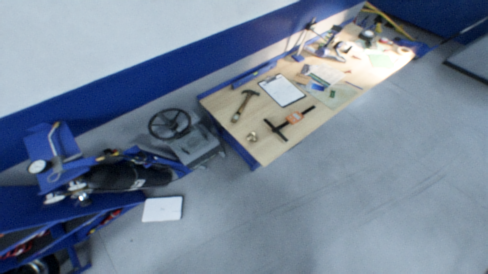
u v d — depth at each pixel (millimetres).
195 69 826
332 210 1552
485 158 1832
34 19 381
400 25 2861
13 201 693
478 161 1813
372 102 2169
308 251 1399
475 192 1657
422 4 2669
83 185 712
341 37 1404
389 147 1869
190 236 1431
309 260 1370
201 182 1645
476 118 2084
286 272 1331
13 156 626
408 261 1382
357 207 1568
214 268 1333
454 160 1813
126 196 1332
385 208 1570
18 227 645
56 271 1191
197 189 1613
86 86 575
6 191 698
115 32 496
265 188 1632
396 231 1482
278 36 1022
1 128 524
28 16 372
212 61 852
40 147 570
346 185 1662
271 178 1679
